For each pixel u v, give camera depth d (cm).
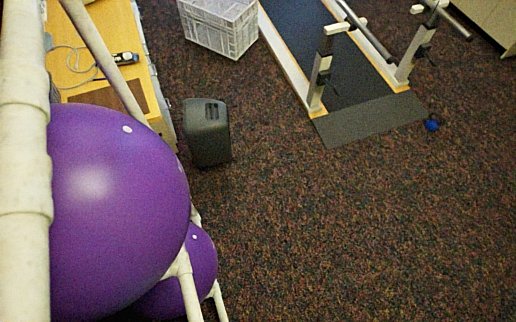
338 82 255.5
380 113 241.1
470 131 236.5
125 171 58.7
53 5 160.2
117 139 61.4
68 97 127.2
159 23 296.6
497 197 207.6
